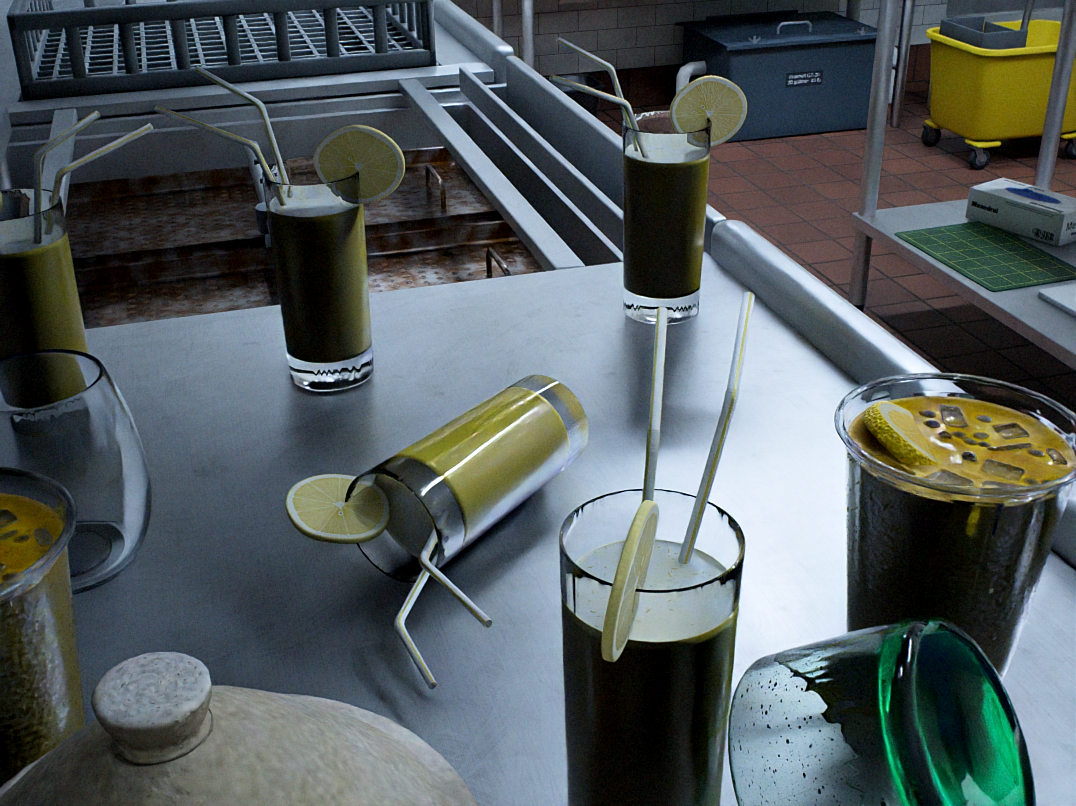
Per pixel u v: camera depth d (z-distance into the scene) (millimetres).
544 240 1025
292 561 626
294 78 1546
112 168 1460
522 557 626
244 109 1486
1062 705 522
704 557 422
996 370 2743
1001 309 2426
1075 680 536
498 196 1127
